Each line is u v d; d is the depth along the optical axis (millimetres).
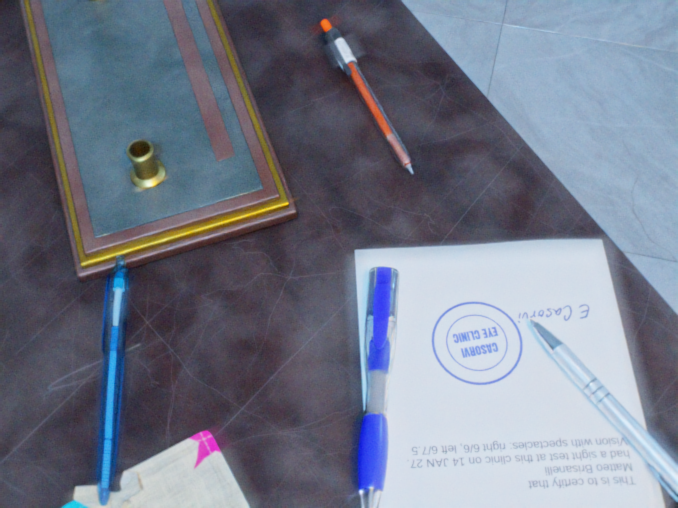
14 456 453
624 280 501
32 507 439
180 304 498
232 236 519
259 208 516
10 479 447
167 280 507
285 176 544
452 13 1669
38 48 589
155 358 481
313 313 493
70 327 492
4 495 442
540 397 463
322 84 584
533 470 443
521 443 451
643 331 483
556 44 1621
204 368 477
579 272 502
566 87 1565
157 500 438
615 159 1478
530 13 1664
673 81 1567
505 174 542
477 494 437
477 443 451
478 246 513
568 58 1602
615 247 512
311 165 548
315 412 462
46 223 529
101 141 539
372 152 553
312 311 494
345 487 441
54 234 525
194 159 530
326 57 597
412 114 569
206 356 481
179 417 462
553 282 498
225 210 511
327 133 562
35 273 511
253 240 520
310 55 598
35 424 462
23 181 546
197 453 451
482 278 502
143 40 584
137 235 503
